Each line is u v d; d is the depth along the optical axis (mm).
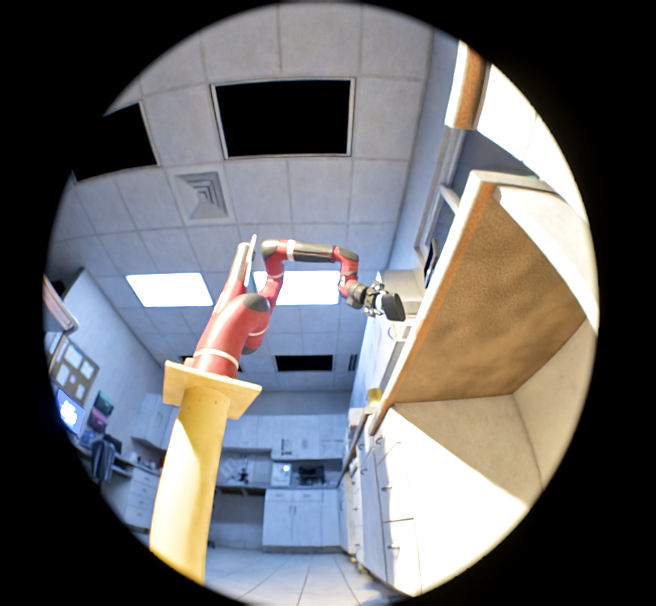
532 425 863
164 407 4307
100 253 2782
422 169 1971
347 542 2402
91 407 2922
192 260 2928
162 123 1882
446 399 988
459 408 973
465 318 619
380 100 1841
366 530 1419
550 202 350
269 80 1741
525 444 862
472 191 395
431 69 1627
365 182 2326
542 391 827
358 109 1891
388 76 1721
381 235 2741
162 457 4516
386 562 978
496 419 936
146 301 3424
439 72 1518
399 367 804
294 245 1140
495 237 448
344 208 2512
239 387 617
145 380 4198
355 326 3882
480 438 893
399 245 2628
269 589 1228
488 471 815
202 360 658
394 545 860
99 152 1966
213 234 2689
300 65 1669
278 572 1837
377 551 1117
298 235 2724
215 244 2781
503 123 327
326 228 2669
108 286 3176
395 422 950
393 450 936
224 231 2667
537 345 727
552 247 275
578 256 259
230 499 4139
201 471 510
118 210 2411
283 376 4992
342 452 3487
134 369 3918
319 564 2329
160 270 3018
